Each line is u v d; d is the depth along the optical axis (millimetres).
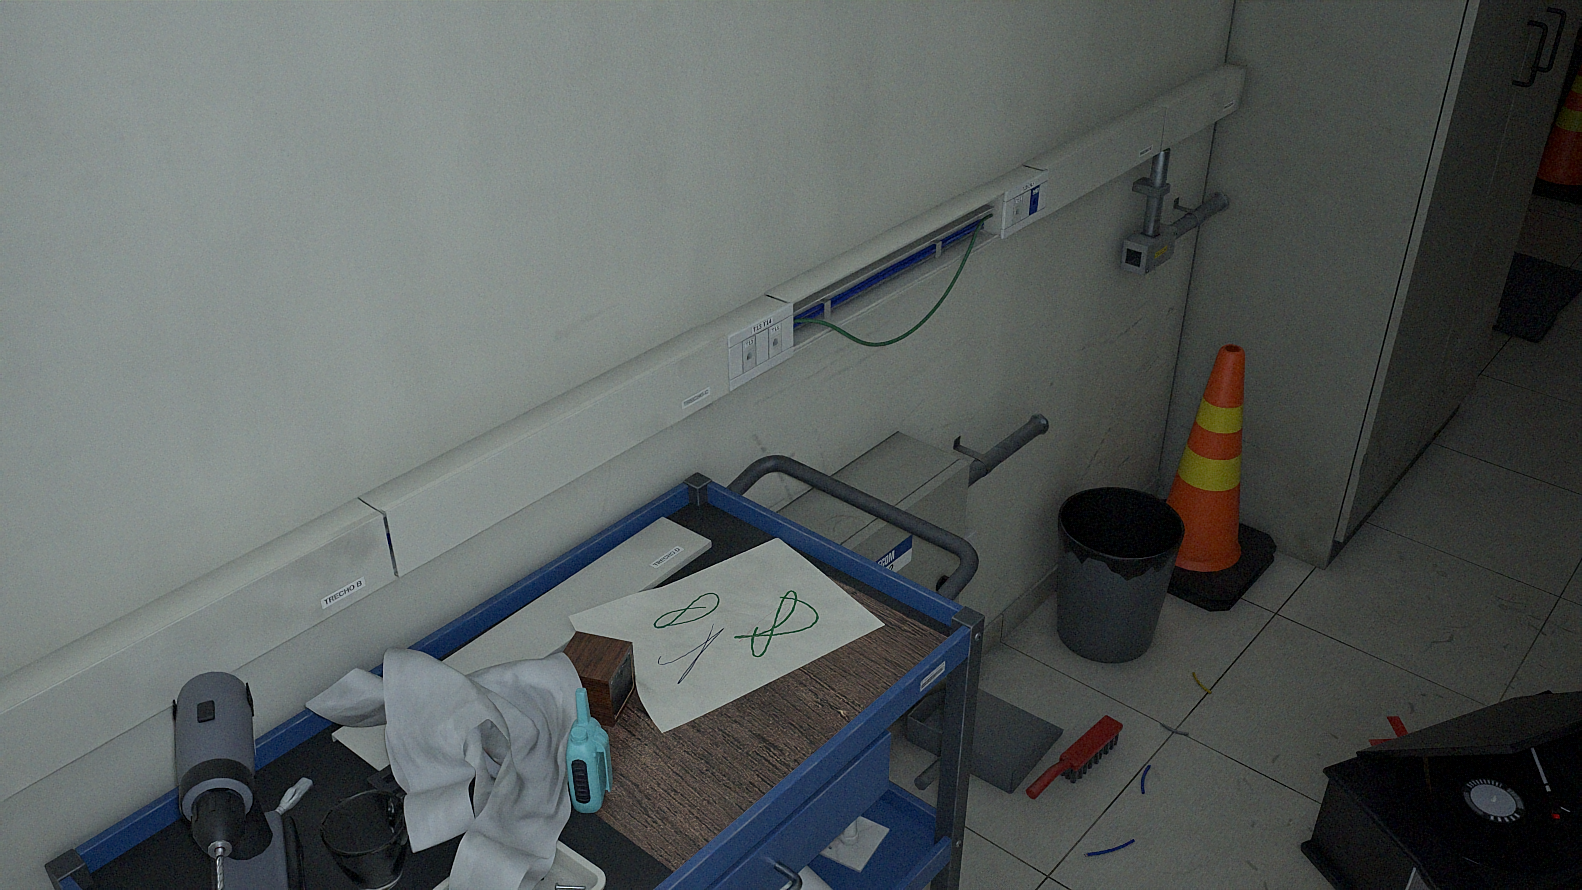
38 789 1200
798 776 1314
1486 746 1934
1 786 1118
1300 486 2904
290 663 1375
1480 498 3181
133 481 1171
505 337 1447
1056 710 2583
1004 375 2372
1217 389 2723
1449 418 3462
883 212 1911
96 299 1089
